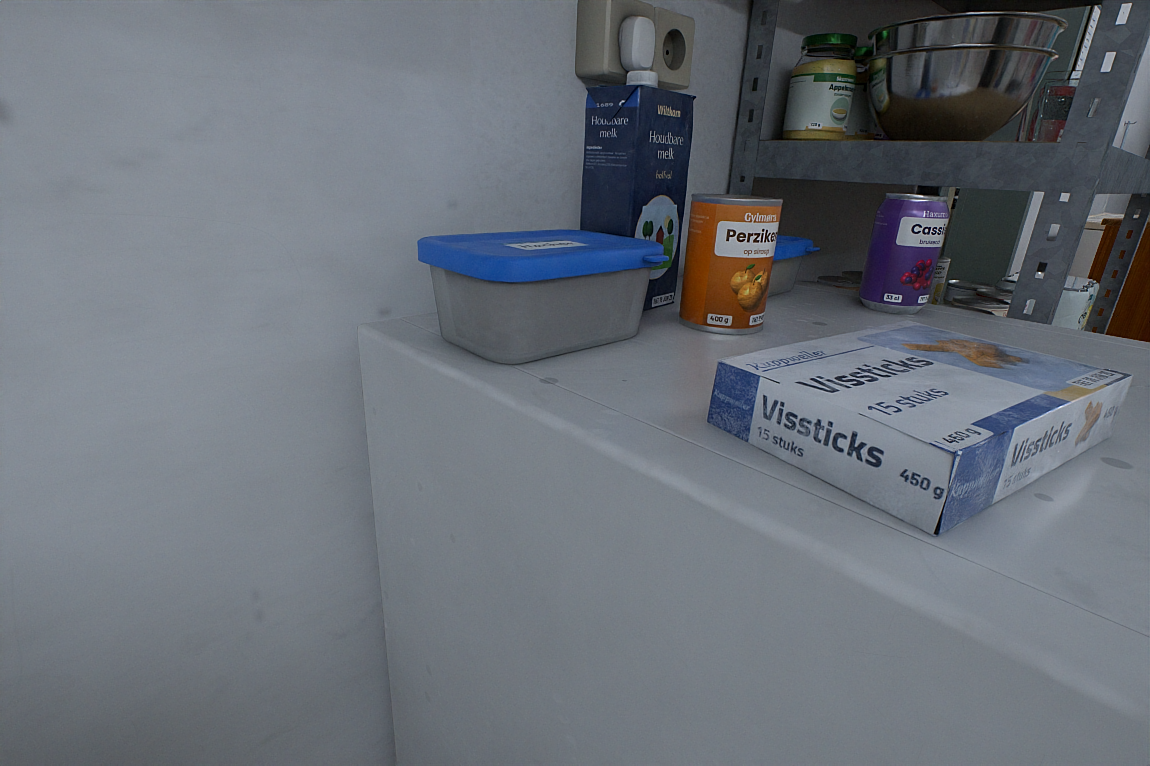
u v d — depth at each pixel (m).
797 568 0.230
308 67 0.447
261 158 0.443
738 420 0.307
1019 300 0.628
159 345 0.432
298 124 0.453
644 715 0.320
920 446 0.232
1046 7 1.145
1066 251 0.592
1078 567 0.218
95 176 0.381
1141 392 0.407
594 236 0.505
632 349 0.451
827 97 0.771
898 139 0.766
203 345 0.452
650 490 0.279
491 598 0.417
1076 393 0.284
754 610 0.250
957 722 0.198
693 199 0.497
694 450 0.294
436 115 0.527
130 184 0.395
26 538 0.411
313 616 0.588
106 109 0.376
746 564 0.248
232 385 0.474
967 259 2.289
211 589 0.510
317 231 0.485
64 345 0.395
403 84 0.499
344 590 0.604
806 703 0.241
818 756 0.242
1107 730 0.168
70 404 0.406
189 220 0.423
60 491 0.417
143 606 0.476
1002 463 0.247
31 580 0.420
